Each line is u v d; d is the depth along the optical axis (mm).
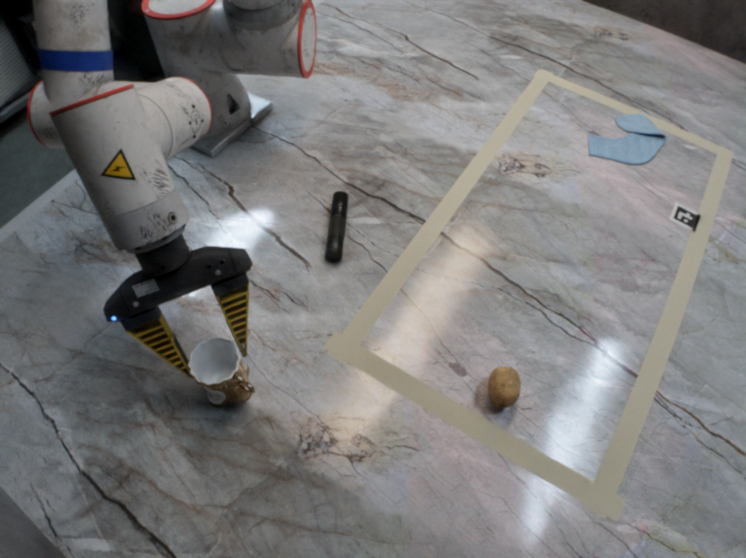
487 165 822
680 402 599
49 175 1884
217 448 559
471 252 722
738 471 549
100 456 548
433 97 921
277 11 634
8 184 1857
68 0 434
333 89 928
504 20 1090
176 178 793
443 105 908
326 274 695
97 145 391
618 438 573
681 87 974
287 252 715
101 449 552
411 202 773
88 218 745
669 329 657
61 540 494
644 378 616
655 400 600
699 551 501
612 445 569
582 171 821
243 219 747
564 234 744
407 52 1004
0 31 1835
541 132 874
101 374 604
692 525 517
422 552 504
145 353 622
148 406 584
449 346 638
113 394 590
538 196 786
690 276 707
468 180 802
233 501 528
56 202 763
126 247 440
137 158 412
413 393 602
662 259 723
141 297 480
